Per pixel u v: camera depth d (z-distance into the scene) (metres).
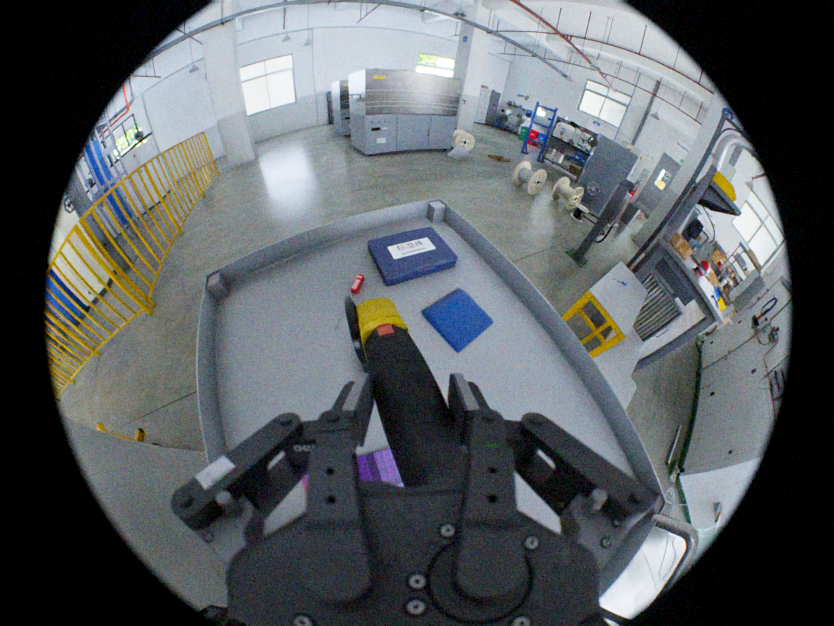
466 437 0.080
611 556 0.083
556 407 0.222
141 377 0.664
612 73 2.134
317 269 0.313
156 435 0.522
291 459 0.062
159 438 0.522
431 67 4.680
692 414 0.802
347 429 0.066
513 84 5.558
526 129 5.385
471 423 0.077
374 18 2.291
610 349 0.697
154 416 0.578
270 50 2.039
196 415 0.693
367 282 0.306
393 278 0.293
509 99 6.269
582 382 0.240
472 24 1.873
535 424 0.066
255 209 1.765
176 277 1.185
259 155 3.198
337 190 1.971
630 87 2.013
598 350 0.617
